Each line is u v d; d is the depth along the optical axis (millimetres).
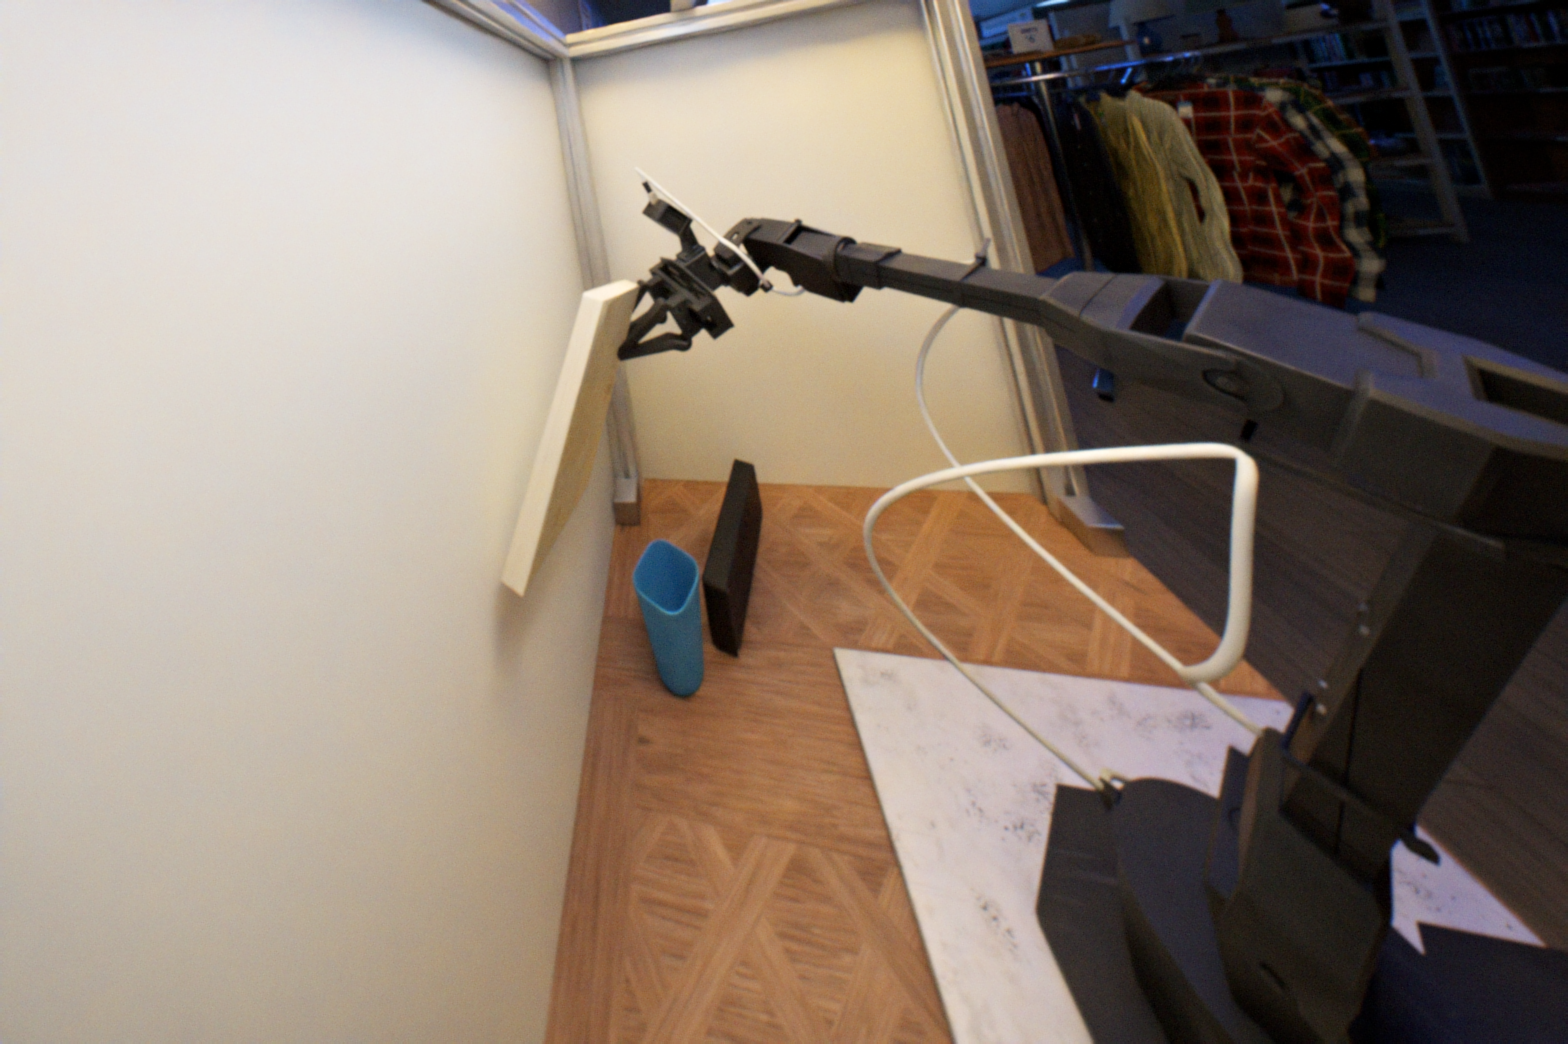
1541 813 625
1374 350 176
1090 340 218
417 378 252
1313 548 984
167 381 137
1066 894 267
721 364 638
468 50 402
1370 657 173
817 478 602
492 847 243
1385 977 201
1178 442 1300
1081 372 1656
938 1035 242
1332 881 182
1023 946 257
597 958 280
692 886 301
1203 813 251
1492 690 153
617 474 630
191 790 125
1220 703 201
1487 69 2514
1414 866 263
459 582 256
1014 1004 241
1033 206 1570
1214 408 1401
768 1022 252
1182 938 217
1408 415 148
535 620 335
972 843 294
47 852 100
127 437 126
